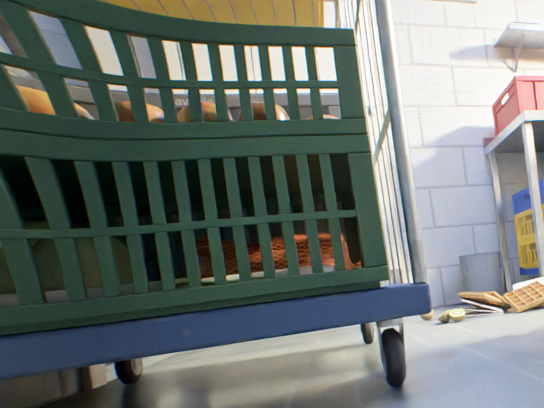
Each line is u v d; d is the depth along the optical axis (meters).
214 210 0.607
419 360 1.010
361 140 0.670
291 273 0.640
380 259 0.679
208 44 0.604
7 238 0.542
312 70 0.649
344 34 0.661
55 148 0.551
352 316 0.675
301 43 0.641
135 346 0.583
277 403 0.781
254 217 0.623
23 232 0.544
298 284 0.640
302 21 1.312
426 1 2.633
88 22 0.566
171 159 0.587
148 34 0.581
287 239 0.638
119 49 0.574
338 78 0.658
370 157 0.674
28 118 0.547
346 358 1.175
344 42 0.661
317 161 0.751
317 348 1.455
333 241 0.659
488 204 2.763
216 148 0.605
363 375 0.926
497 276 2.527
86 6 0.565
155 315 0.592
